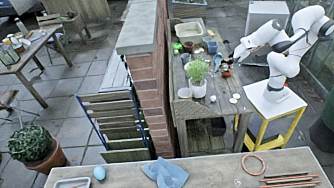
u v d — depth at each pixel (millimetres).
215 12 4719
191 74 1326
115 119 1565
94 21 5112
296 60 1280
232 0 5226
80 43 4220
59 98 2905
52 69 3544
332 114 1640
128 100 1451
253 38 1019
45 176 1991
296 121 1623
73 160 2100
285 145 1976
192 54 1881
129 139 1765
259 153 1068
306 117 2203
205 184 977
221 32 3923
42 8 5246
